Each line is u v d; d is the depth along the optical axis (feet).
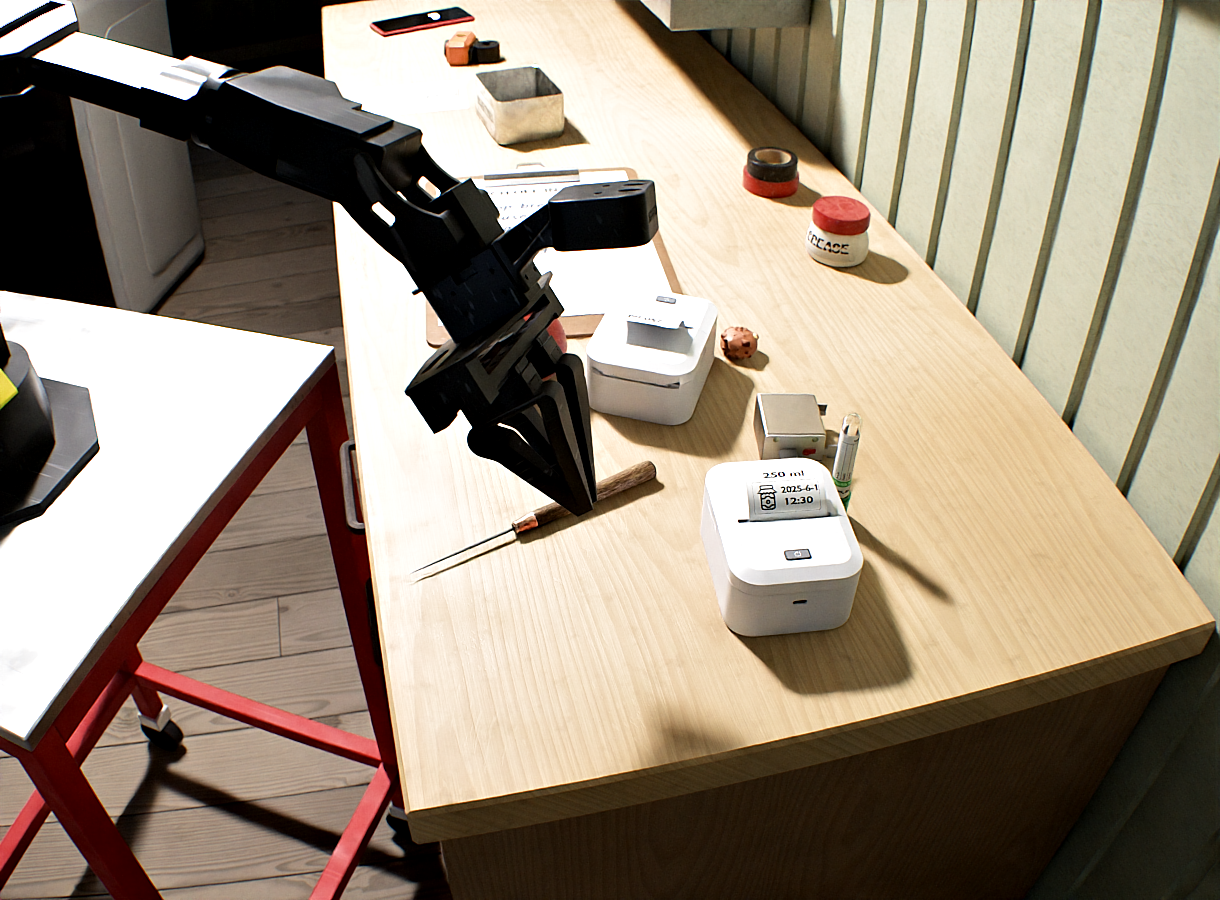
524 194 3.593
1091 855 2.814
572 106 4.235
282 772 5.240
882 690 2.067
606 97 4.312
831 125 3.904
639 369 2.593
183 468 2.789
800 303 3.111
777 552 2.116
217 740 5.371
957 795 2.405
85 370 3.141
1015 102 2.717
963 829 2.550
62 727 2.253
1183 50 1.961
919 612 2.218
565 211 1.640
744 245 3.365
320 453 3.384
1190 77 1.967
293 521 6.614
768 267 3.263
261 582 6.224
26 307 3.445
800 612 2.135
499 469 2.558
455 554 2.324
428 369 1.751
